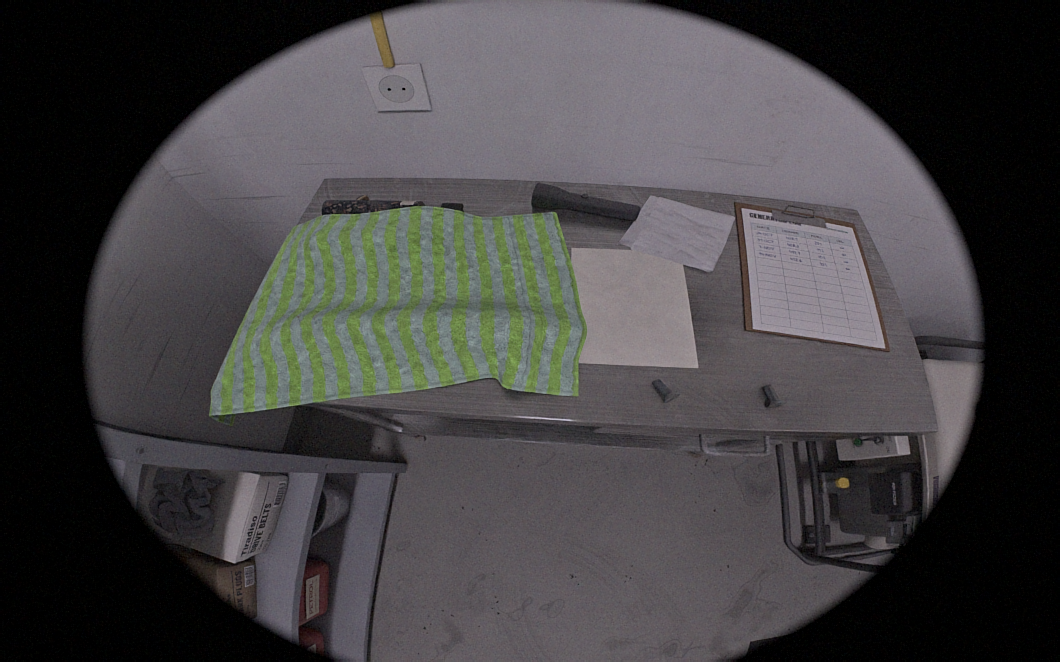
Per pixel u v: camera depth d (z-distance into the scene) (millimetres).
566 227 613
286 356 483
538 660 949
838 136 500
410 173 668
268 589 599
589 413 469
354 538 1014
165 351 721
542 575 1072
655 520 1146
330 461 744
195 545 546
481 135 577
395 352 475
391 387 480
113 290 578
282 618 572
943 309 984
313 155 625
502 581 1064
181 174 655
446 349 458
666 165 612
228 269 880
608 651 961
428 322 452
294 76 460
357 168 658
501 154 615
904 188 573
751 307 538
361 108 527
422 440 1265
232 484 602
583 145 585
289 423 1186
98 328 551
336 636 877
